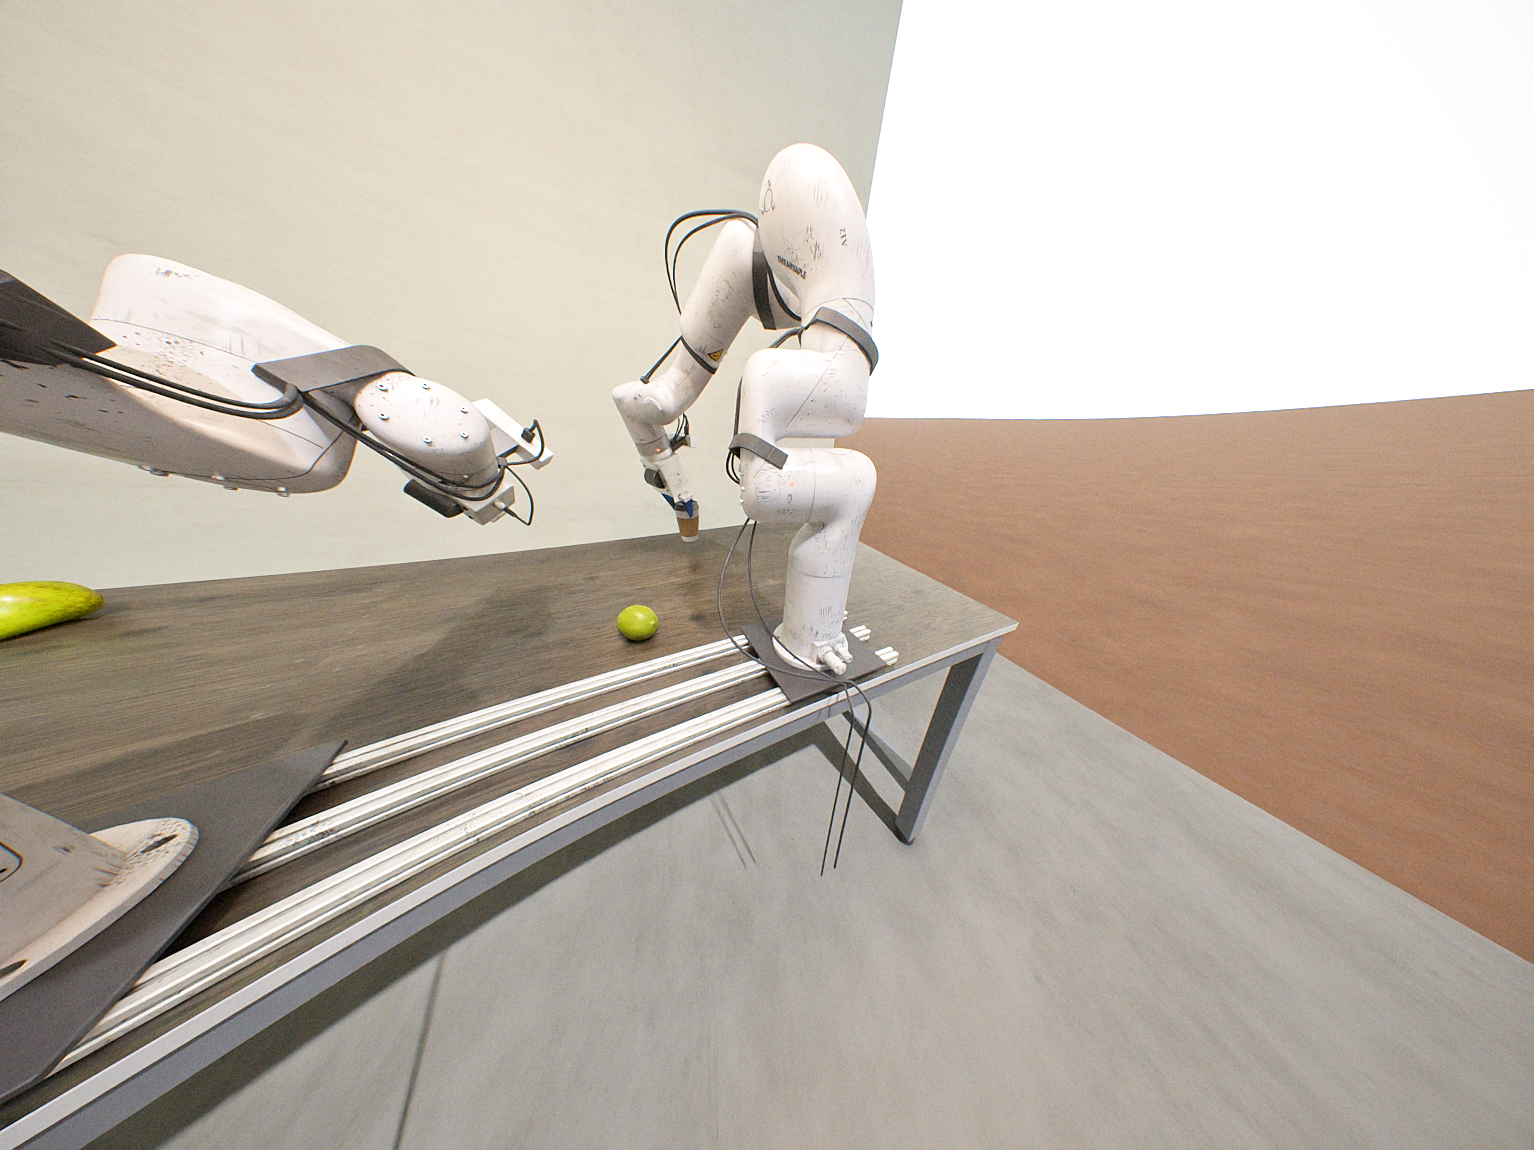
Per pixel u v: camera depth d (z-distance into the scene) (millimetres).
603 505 994
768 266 452
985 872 1010
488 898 936
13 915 280
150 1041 271
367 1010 830
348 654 542
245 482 276
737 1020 781
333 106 635
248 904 313
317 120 635
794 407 372
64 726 463
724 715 428
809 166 345
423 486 428
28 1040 262
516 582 743
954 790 1192
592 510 987
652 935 869
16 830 280
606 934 873
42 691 506
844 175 345
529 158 707
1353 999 964
